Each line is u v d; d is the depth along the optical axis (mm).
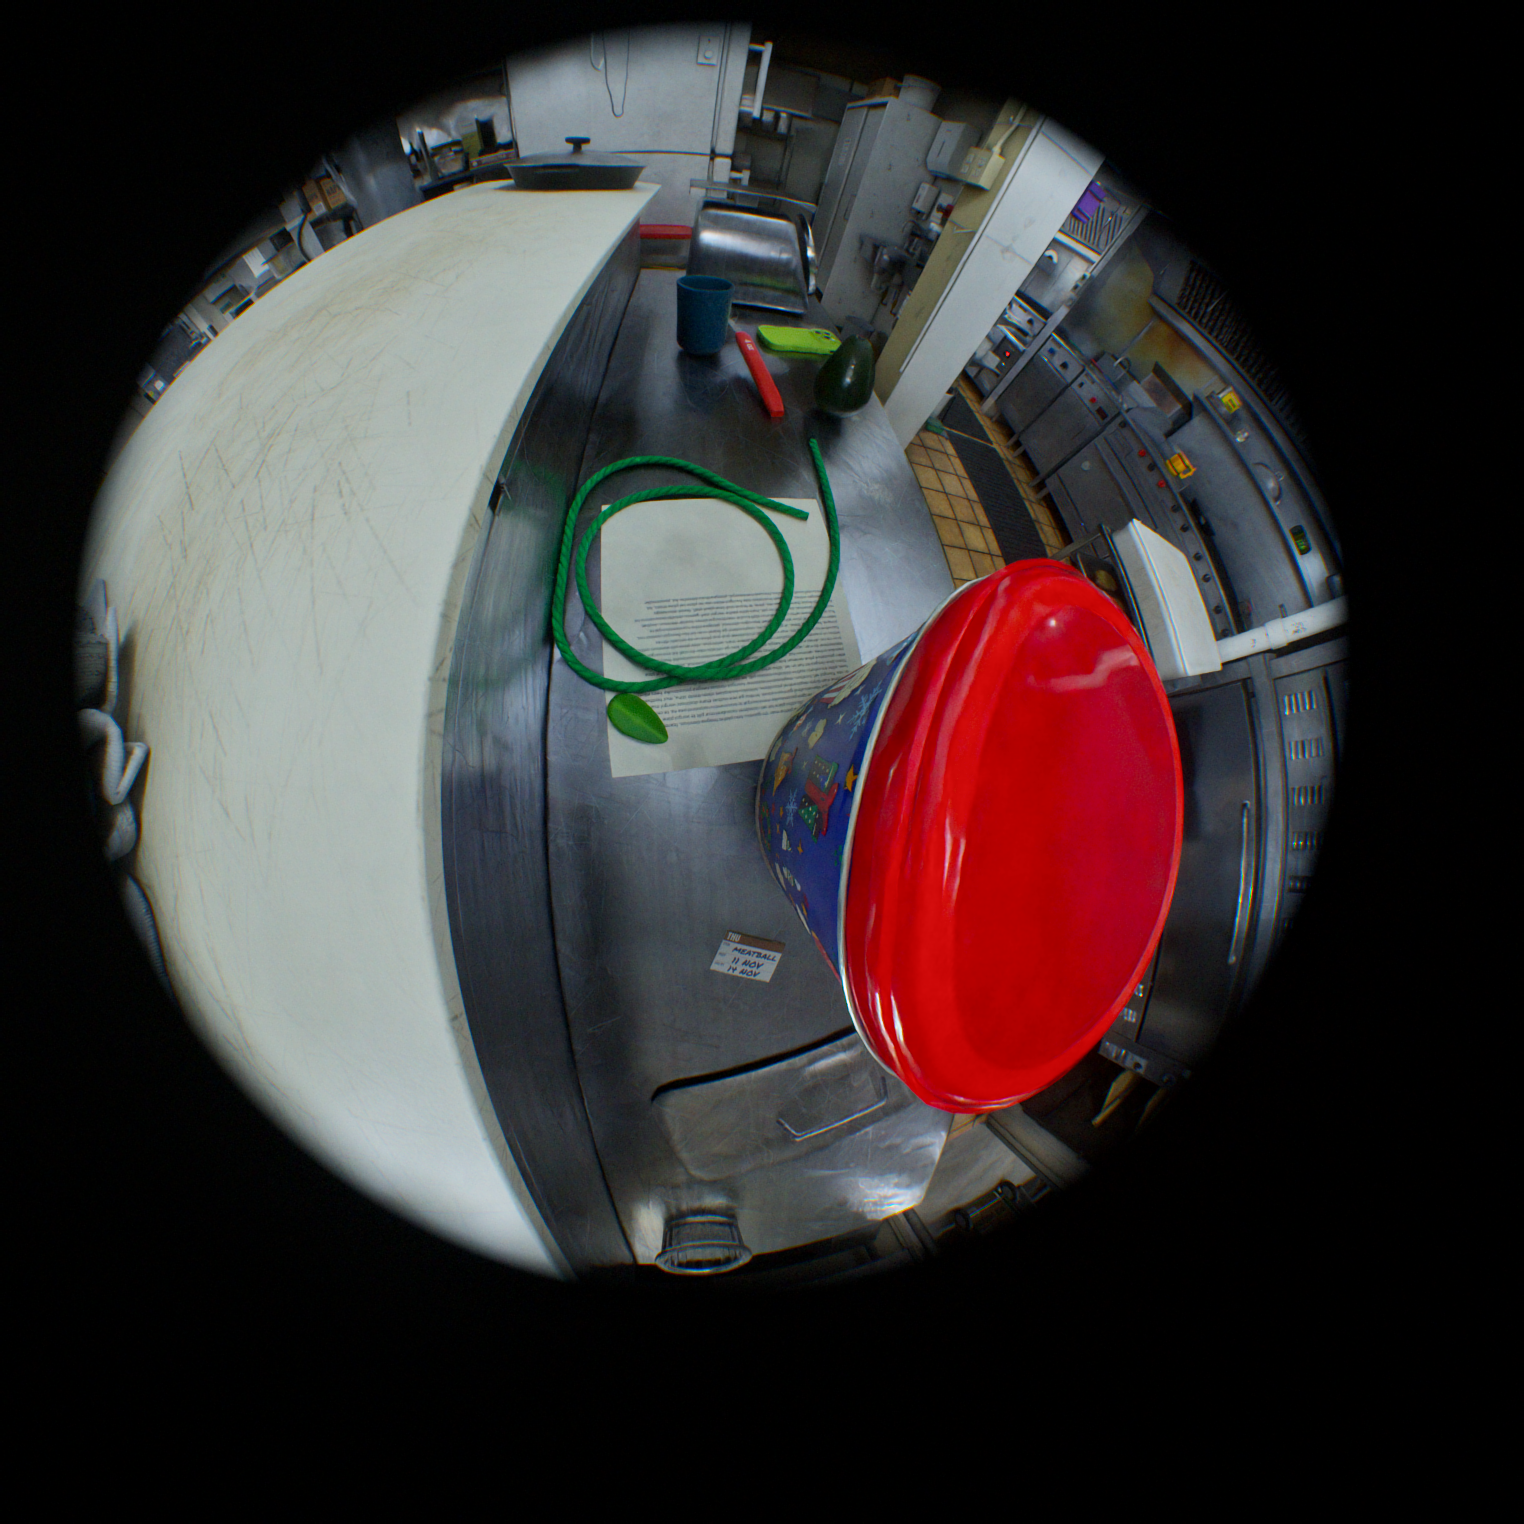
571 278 139
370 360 91
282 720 56
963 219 410
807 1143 146
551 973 184
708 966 209
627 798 239
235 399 63
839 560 315
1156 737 91
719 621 284
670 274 502
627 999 194
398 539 78
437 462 87
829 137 915
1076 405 1227
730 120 278
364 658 68
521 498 193
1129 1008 474
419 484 84
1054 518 1790
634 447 328
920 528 343
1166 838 77
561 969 195
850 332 1748
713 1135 148
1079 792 78
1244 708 401
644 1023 188
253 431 66
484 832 144
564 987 191
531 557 218
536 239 158
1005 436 2003
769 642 283
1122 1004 52
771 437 354
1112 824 76
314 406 78
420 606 76
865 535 328
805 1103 165
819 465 339
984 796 74
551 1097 118
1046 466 1602
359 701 65
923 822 71
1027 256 392
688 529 305
